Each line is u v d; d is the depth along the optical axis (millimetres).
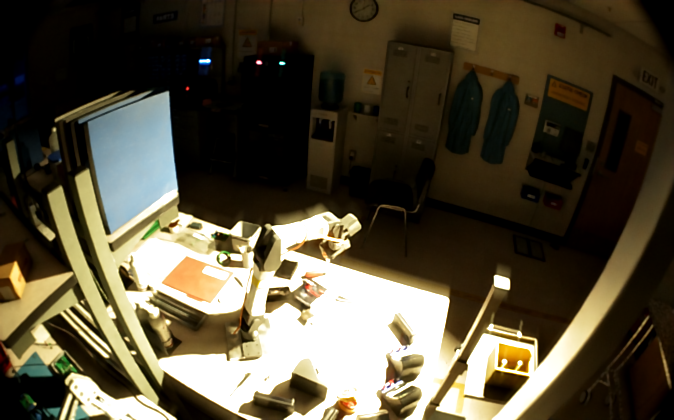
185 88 4217
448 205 3899
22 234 692
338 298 1484
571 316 2535
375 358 1246
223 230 1847
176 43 3906
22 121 990
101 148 667
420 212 3558
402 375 1152
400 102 3077
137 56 4130
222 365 1137
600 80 2513
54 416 688
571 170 2885
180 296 1394
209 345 1204
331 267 1682
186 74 4105
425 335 1358
